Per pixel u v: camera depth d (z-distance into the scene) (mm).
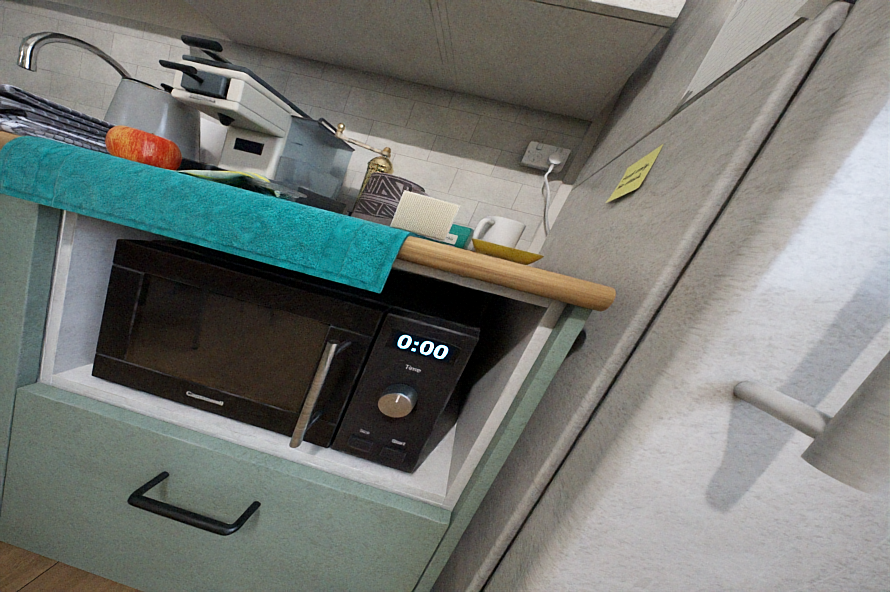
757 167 179
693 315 175
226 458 321
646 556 191
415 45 614
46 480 357
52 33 631
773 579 184
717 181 209
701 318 169
